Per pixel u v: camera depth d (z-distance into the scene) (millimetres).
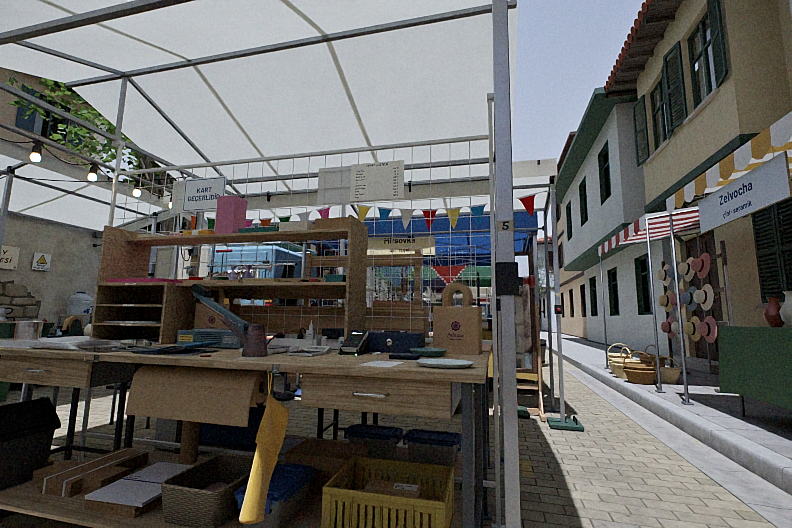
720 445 2705
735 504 1935
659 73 7009
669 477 2257
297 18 2045
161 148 3378
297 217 4867
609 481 2187
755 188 2703
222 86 2703
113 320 2041
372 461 1519
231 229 2012
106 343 1697
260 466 1084
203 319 1984
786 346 2663
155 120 3075
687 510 1864
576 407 4036
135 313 2200
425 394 1098
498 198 966
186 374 1349
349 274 1706
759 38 4840
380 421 3361
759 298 5288
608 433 3120
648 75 7463
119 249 2114
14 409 1805
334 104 2734
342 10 1993
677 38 6277
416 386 1108
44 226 5112
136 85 2745
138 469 1800
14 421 1768
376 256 2074
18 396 4094
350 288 1714
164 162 2963
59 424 1895
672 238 3943
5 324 2073
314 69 2507
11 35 1573
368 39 2290
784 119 2381
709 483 2183
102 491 1460
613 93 8581
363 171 2094
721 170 3045
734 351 3232
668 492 2058
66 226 5382
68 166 4044
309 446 1709
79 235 5550
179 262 5320
